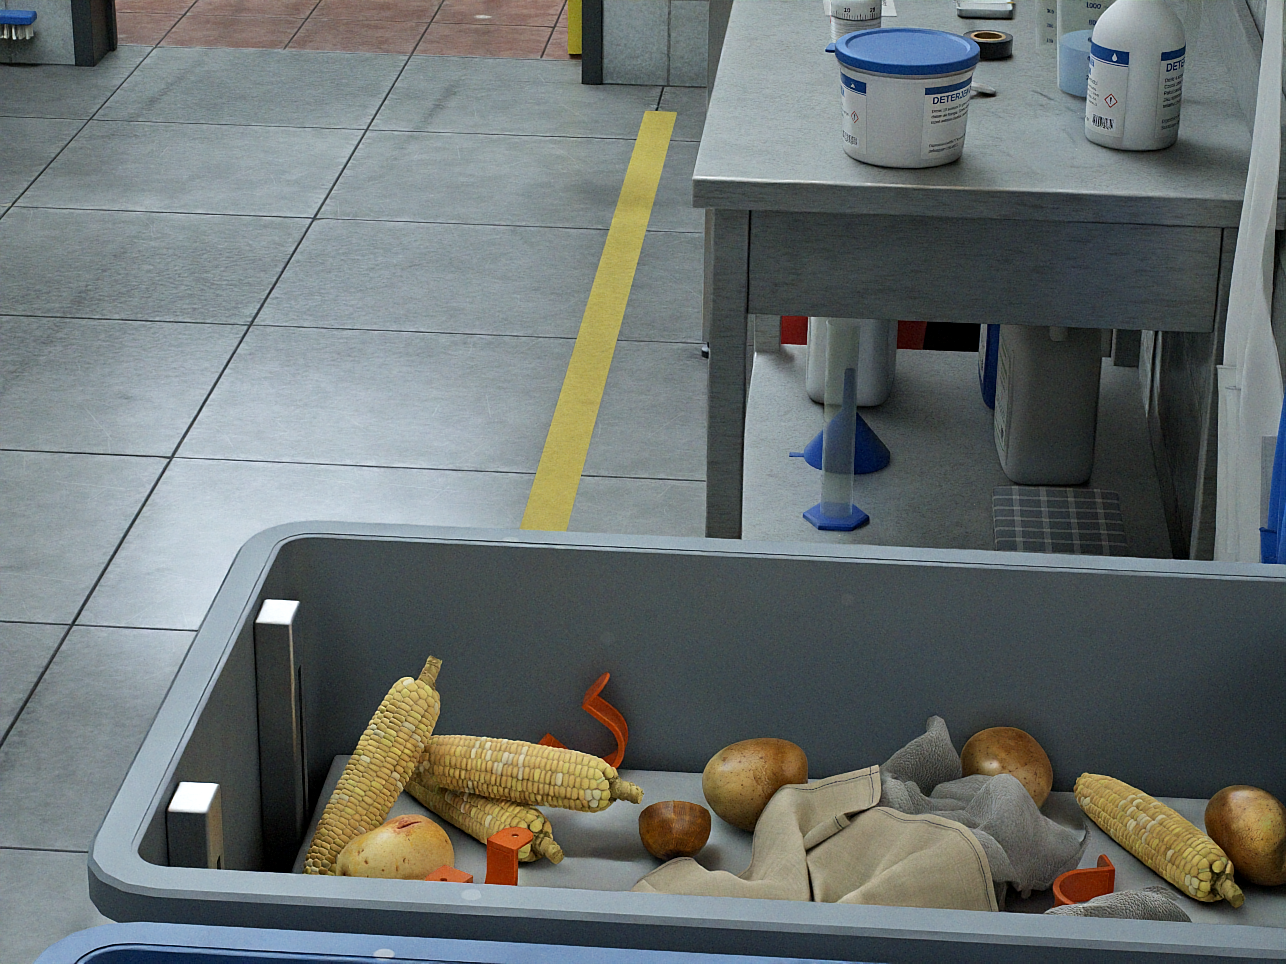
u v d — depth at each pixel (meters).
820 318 4.248
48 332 5.159
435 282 5.421
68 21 6.694
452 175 6.015
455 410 4.850
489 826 2.271
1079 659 2.350
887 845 2.195
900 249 3.165
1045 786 2.325
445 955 1.800
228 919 1.867
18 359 5.037
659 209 5.828
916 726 2.385
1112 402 4.323
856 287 3.186
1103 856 2.245
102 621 4.117
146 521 4.428
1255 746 2.367
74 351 5.075
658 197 5.898
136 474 4.591
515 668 2.395
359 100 6.504
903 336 4.687
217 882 1.875
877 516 3.937
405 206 5.827
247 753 2.252
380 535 2.364
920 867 2.144
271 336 5.153
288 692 2.271
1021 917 1.848
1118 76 3.188
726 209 3.154
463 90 6.588
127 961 1.808
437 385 4.951
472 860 2.280
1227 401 2.867
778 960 1.800
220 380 4.959
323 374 4.990
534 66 6.777
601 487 4.567
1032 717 2.373
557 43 6.965
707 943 1.845
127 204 5.816
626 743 2.407
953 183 3.103
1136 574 2.317
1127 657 2.346
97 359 5.042
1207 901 2.228
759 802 2.285
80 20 6.683
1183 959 1.821
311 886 1.872
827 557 2.338
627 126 6.347
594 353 5.095
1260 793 2.240
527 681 2.399
